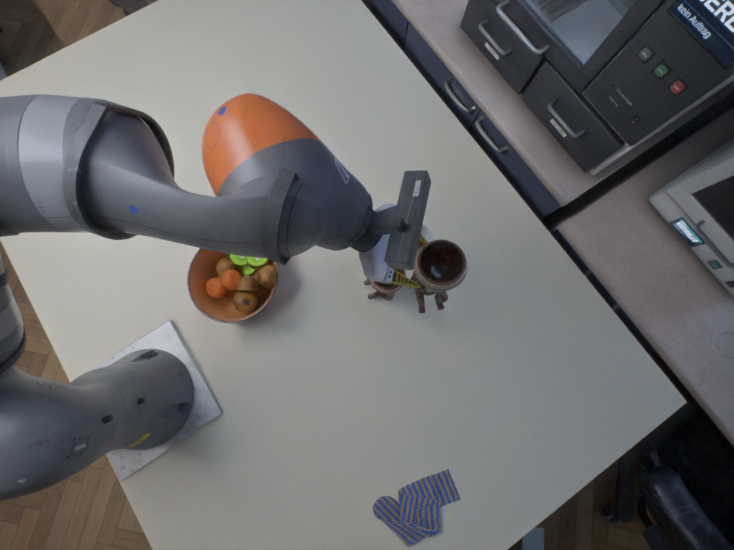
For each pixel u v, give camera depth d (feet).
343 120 3.524
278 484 2.858
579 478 2.883
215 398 2.972
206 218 1.074
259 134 1.112
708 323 3.219
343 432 2.941
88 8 6.800
